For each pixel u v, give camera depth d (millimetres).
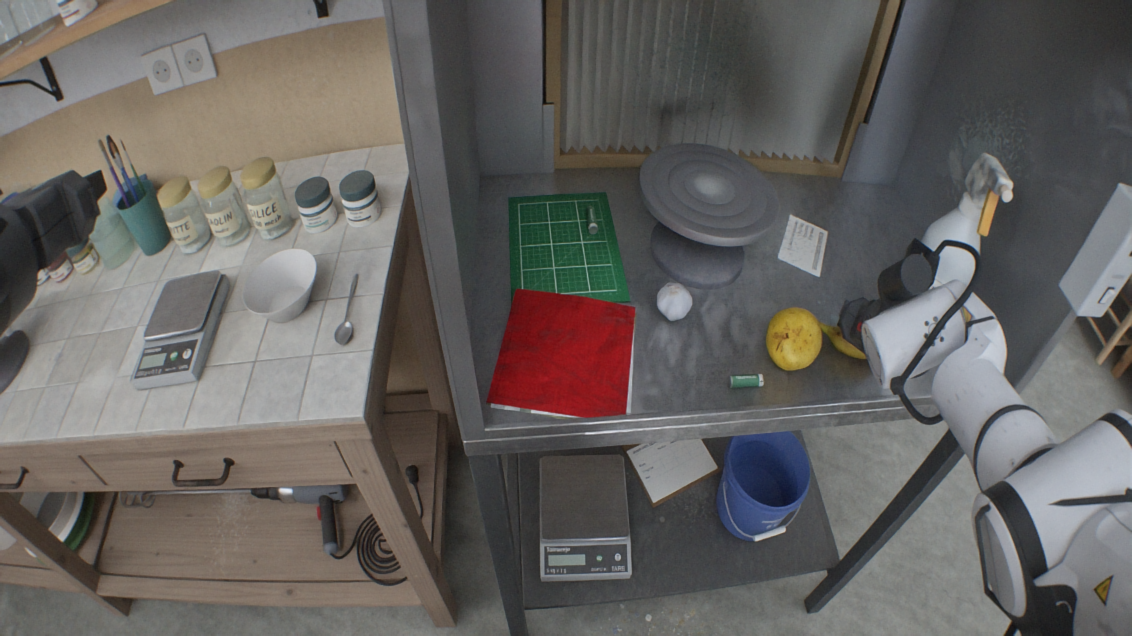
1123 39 418
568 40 795
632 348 729
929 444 1767
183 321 715
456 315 501
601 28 801
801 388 707
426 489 1430
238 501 1374
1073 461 254
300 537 1332
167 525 1313
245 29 812
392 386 1594
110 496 1341
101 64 762
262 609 1381
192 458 757
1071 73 520
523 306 758
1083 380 1994
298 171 998
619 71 850
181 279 767
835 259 862
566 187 929
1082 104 513
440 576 1237
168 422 664
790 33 816
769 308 787
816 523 1359
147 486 810
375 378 743
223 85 878
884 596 1466
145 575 1227
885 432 1790
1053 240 612
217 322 769
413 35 315
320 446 768
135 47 765
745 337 752
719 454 1466
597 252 830
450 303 490
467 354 540
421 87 343
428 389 1502
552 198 903
